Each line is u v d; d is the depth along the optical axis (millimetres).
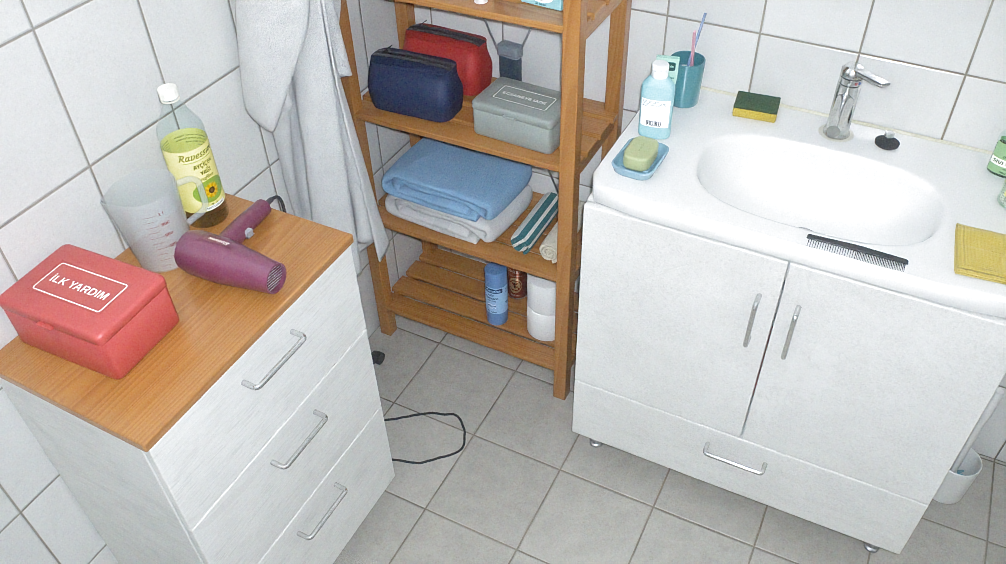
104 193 1427
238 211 1577
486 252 2057
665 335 1701
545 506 2019
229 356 1297
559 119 1770
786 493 1831
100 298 1255
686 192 1539
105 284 1279
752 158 1700
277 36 1533
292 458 1501
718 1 1690
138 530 1489
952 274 1356
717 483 1922
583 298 1746
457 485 2069
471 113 1938
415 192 2085
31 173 1285
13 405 1379
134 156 1464
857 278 1403
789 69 1709
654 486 2054
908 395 1506
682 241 1530
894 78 1619
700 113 1746
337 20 1671
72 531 1586
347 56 1858
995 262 1358
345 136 1778
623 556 1914
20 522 1462
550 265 2015
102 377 1269
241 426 1383
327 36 1592
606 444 2152
